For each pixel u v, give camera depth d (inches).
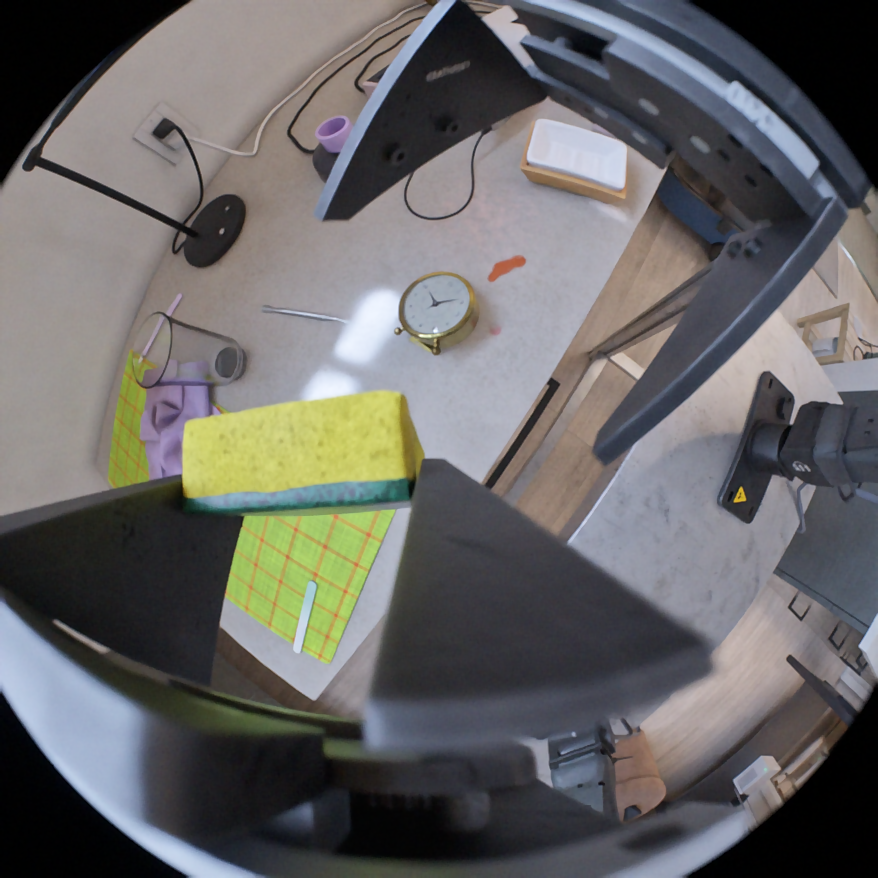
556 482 42.79
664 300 19.70
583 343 41.19
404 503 3.09
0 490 9.48
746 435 12.21
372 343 15.08
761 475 11.86
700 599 13.24
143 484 2.51
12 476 10.67
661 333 39.24
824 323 32.03
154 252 16.30
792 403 11.43
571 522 15.68
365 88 12.44
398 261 14.68
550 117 12.82
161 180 12.80
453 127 2.85
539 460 37.68
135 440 18.14
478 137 13.59
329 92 14.65
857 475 4.92
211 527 3.27
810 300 32.47
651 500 13.57
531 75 2.66
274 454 2.80
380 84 1.97
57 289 10.20
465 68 2.13
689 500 13.24
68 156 5.32
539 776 45.61
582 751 9.07
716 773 29.95
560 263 13.56
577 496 42.44
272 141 15.45
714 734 38.73
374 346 15.07
